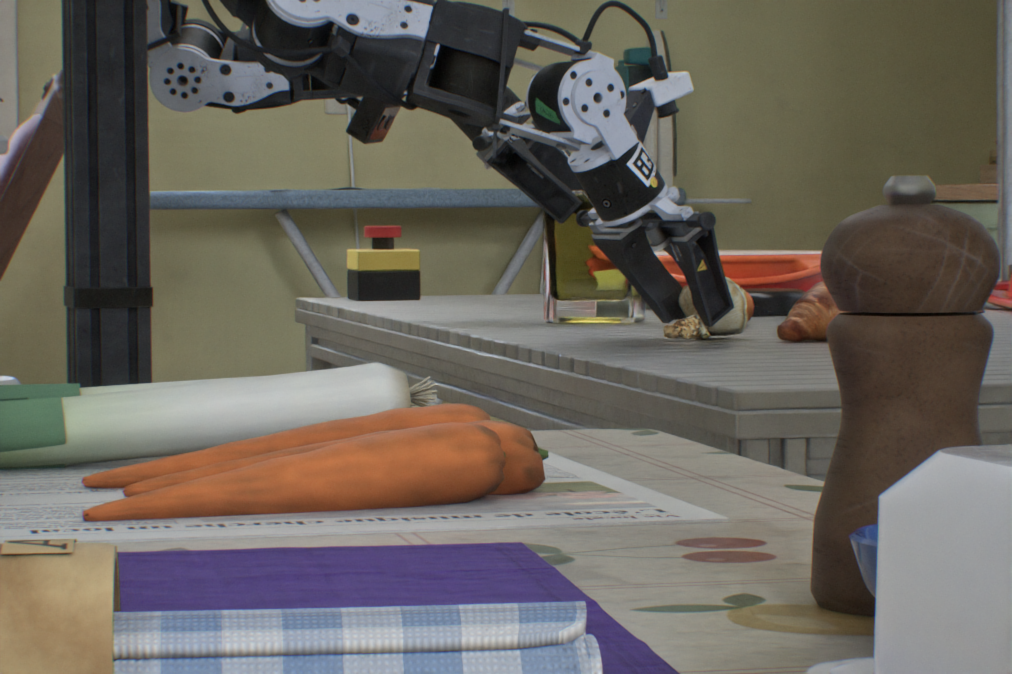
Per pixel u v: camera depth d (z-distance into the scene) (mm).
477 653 552
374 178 4839
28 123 3843
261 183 4797
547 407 2053
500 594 795
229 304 4796
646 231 2053
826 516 770
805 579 832
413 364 2496
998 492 534
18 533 952
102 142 2211
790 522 978
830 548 767
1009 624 519
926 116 5050
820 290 2078
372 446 1019
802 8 4990
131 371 2236
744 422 1560
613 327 2323
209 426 1185
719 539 931
